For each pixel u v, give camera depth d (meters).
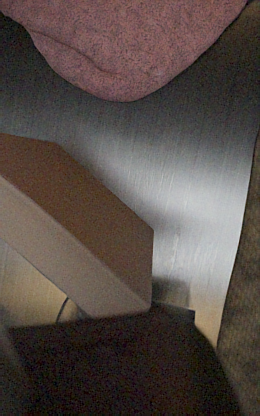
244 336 0.354
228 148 0.338
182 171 0.343
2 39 0.340
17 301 0.369
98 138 0.345
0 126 0.350
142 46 0.293
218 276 0.352
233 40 0.327
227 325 0.354
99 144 0.345
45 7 0.304
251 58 0.328
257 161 0.334
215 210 0.345
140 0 0.288
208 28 0.307
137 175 0.346
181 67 0.311
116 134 0.343
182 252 0.352
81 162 0.348
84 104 0.342
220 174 0.341
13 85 0.344
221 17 0.307
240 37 0.326
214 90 0.333
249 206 0.339
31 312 0.369
